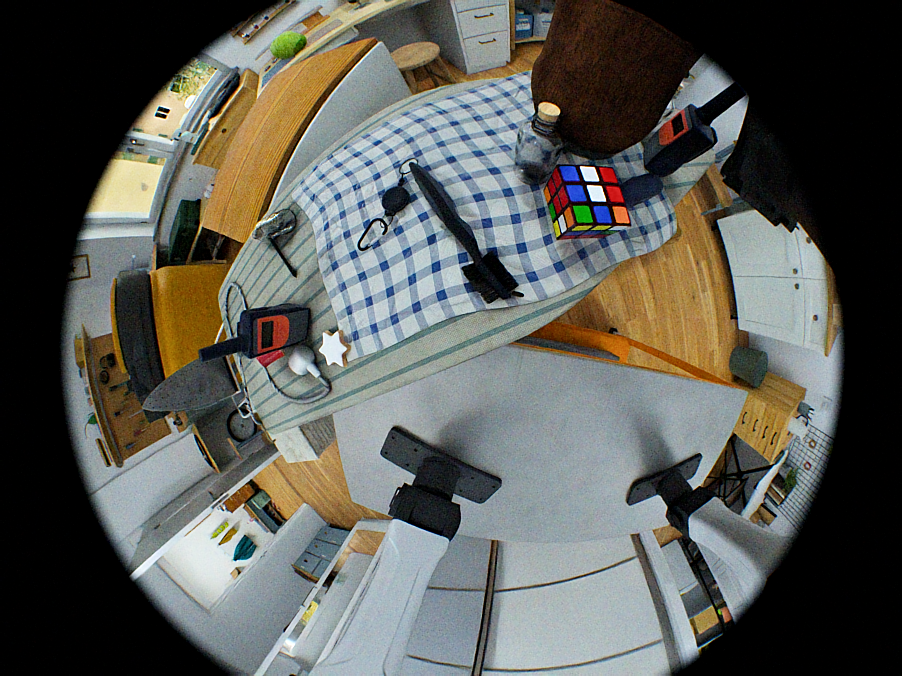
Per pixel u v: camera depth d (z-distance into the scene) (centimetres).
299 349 25.4
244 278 28.2
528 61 52.9
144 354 32.2
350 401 28.3
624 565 53.3
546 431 28.6
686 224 66.8
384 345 25.0
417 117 17.0
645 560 47.6
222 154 46.8
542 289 20.3
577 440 28.0
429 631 53.6
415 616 8.8
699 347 82.5
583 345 81.4
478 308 22.1
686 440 23.7
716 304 71.9
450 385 29.5
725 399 19.8
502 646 38.1
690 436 23.3
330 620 55.7
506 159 17.3
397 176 19.9
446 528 18.6
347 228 22.5
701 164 9.3
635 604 29.2
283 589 96.2
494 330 22.4
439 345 23.9
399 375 25.7
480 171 18.3
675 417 23.6
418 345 24.4
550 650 27.7
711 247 63.7
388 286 23.3
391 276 23.0
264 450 163.4
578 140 12.3
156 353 40.5
